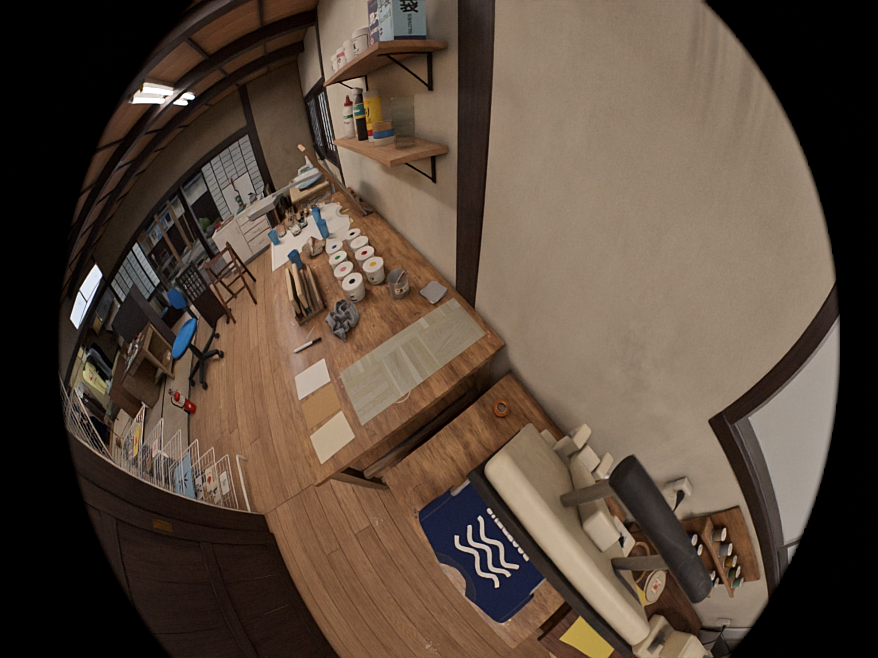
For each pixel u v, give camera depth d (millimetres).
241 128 1511
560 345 593
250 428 1369
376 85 635
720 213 126
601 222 337
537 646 642
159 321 1353
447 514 535
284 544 959
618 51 115
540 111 304
